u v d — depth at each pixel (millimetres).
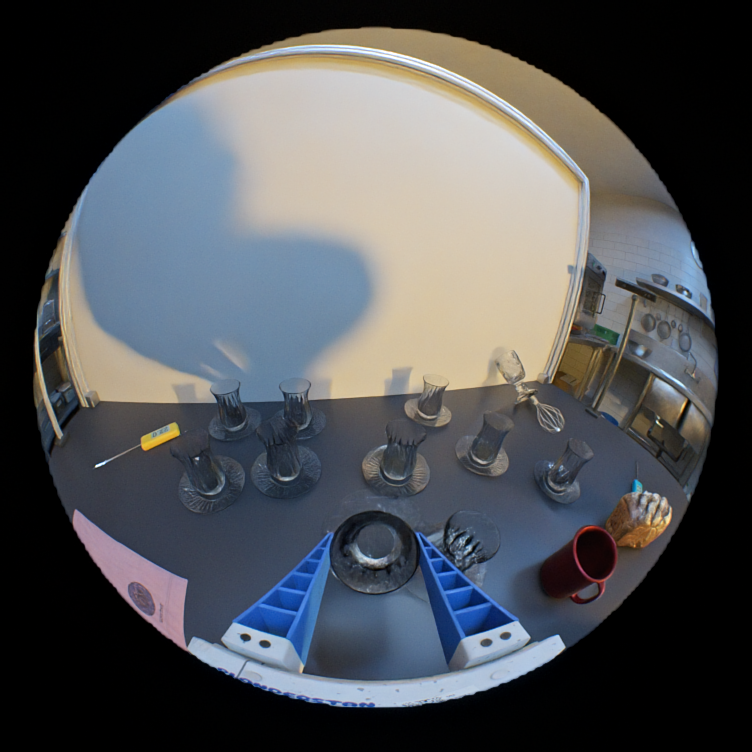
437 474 335
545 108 454
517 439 426
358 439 402
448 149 325
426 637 107
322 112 233
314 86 187
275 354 434
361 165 313
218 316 363
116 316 264
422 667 69
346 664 74
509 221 442
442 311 505
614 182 750
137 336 306
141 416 321
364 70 177
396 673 63
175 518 176
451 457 374
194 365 383
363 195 344
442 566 91
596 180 942
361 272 414
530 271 530
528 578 152
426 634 110
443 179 360
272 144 245
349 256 393
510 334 609
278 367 448
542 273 547
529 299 574
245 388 444
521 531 223
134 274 253
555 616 82
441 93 237
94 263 181
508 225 447
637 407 931
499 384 694
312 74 162
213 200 263
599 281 1031
